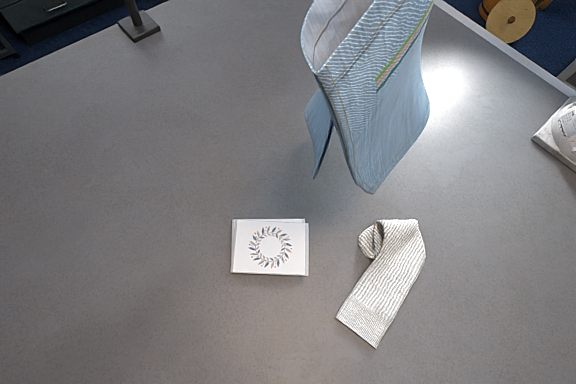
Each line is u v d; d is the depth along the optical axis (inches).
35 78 23.06
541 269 19.99
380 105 9.70
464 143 23.52
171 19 26.48
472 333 18.13
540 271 19.93
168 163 21.08
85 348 16.44
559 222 21.43
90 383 15.84
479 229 20.79
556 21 84.48
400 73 9.43
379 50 7.75
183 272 18.33
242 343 17.06
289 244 19.16
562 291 19.52
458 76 26.24
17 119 21.58
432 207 21.19
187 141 21.86
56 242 18.49
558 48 80.18
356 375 16.85
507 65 27.19
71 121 21.83
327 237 19.81
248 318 17.59
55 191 19.73
